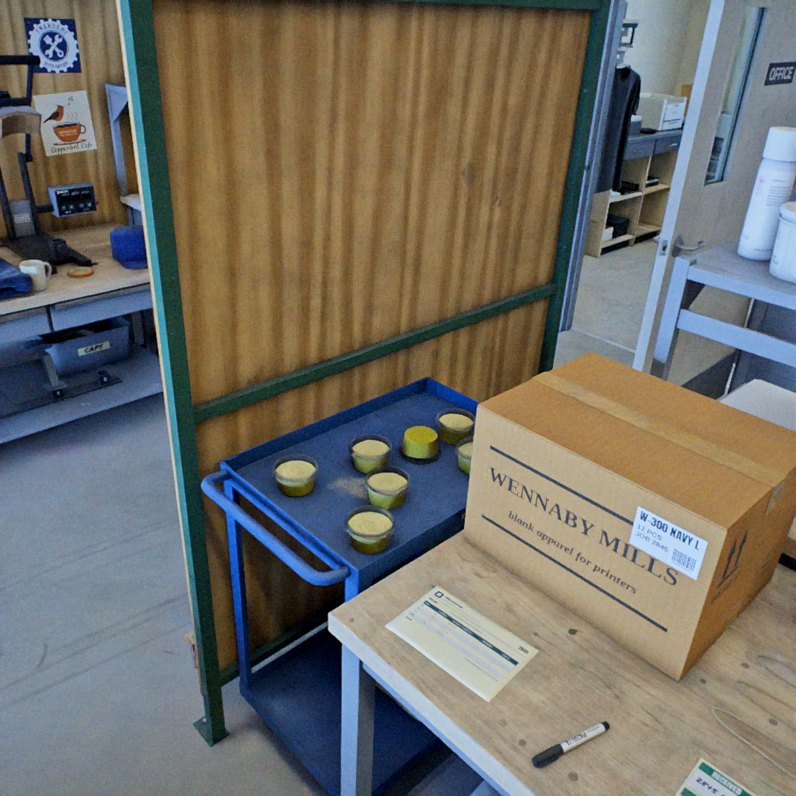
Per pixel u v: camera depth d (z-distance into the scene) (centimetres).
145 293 301.6
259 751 197.3
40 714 204.5
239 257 150.0
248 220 148.2
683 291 144.5
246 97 137.9
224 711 207.8
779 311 357.8
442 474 166.1
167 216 132.6
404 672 115.7
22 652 223.1
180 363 146.2
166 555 263.8
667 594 112.5
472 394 227.3
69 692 211.2
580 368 145.0
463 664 117.6
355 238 170.0
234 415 164.7
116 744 197.4
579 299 510.7
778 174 139.1
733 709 112.1
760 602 132.7
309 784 189.7
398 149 168.9
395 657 118.3
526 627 125.1
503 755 103.7
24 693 210.3
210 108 133.8
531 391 135.5
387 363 194.2
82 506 286.5
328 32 144.9
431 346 204.4
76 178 338.7
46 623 233.6
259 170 145.7
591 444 120.0
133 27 116.7
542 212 217.1
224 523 174.9
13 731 199.6
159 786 187.5
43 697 209.4
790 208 134.1
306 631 209.3
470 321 208.3
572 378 140.9
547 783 100.2
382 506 153.3
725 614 121.4
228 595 185.1
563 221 224.7
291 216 155.2
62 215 323.9
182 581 252.6
